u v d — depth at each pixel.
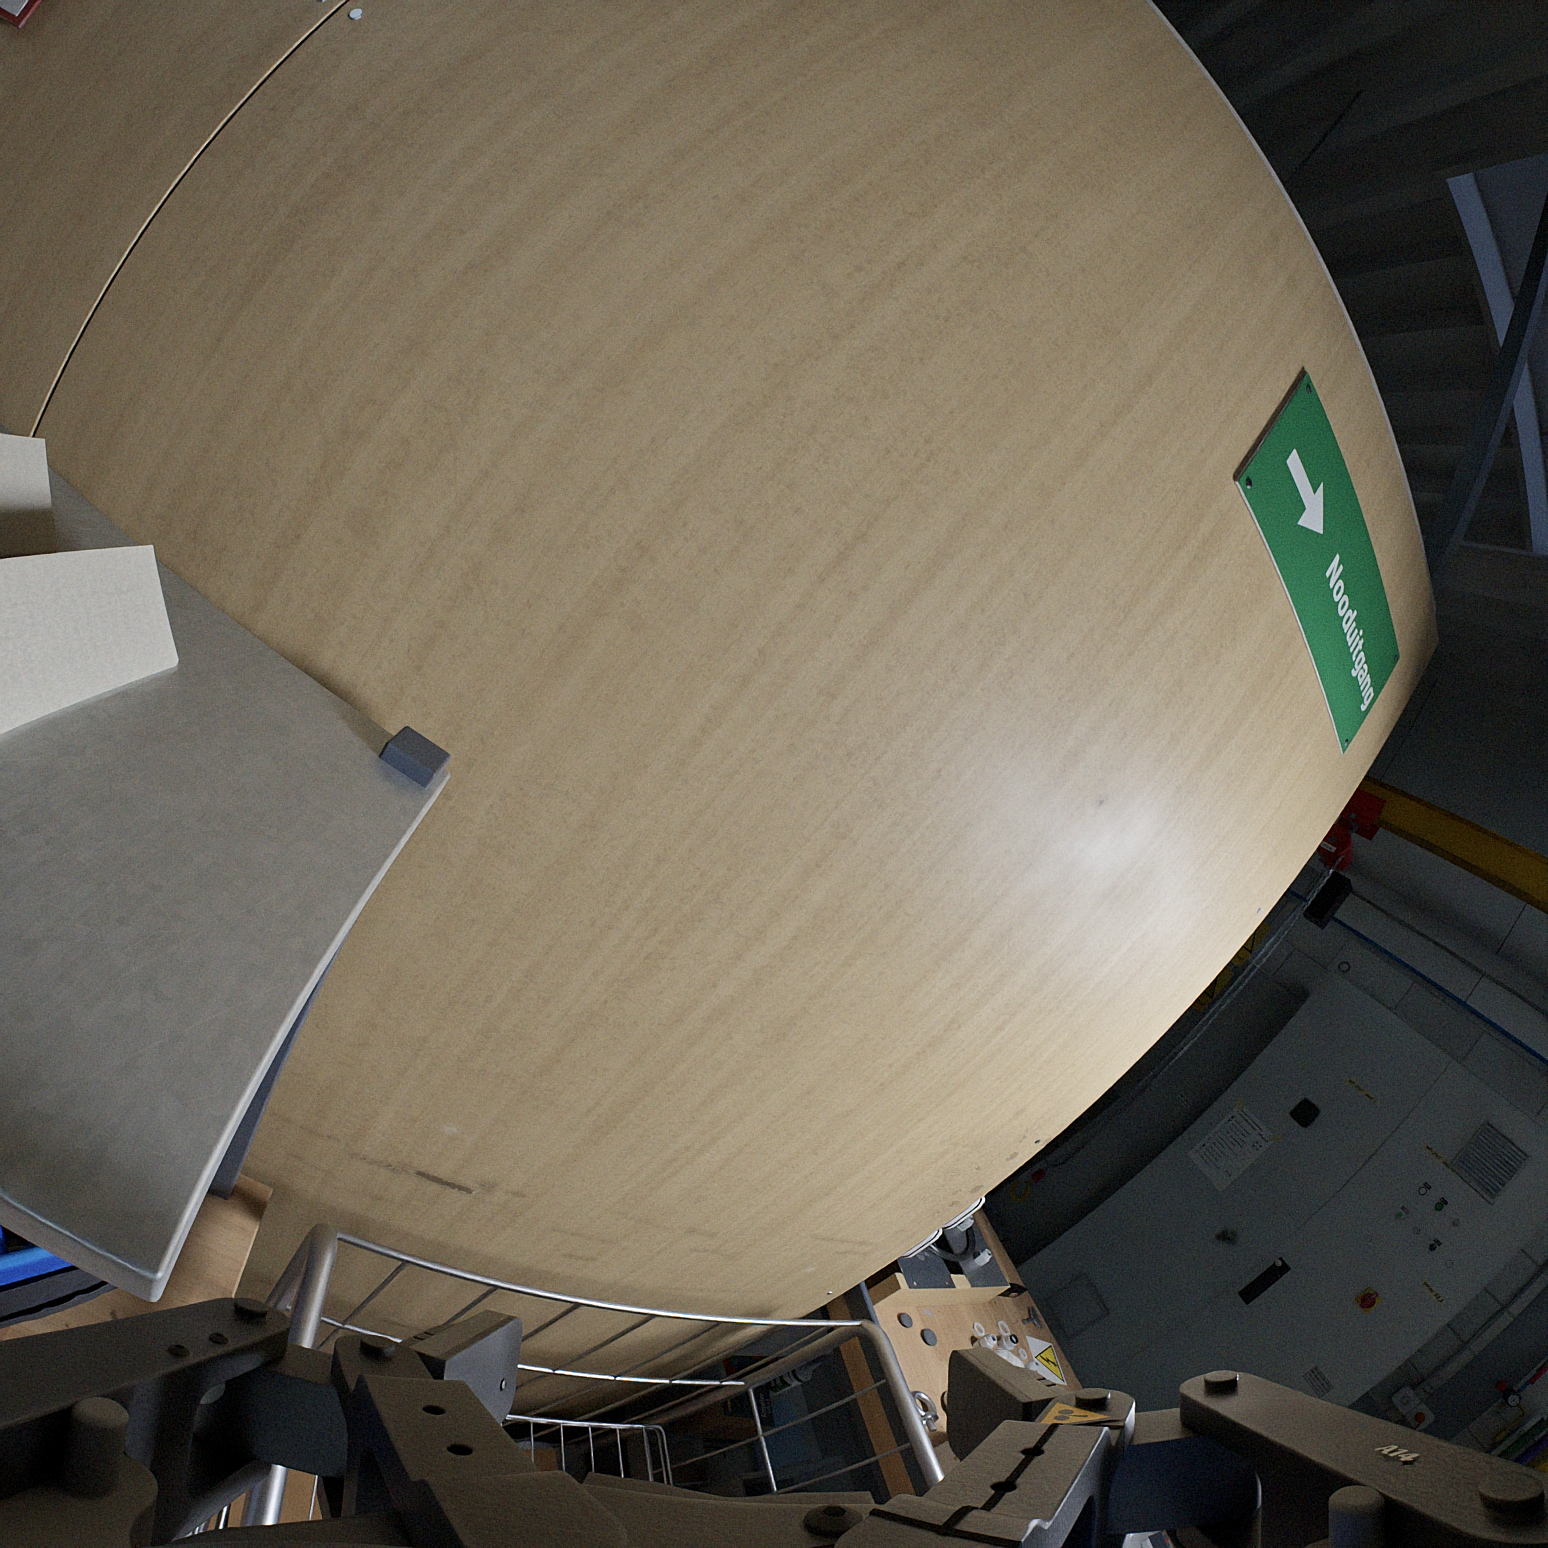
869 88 0.228
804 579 0.330
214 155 0.155
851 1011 0.457
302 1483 0.361
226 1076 0.097
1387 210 0.895
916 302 0.286
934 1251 0.817
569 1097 0.424
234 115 0.149
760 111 0.225
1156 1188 1.781
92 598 0.131
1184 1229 1.595
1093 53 0.231
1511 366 0.478
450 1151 0.420
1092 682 0.403
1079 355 0.316
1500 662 1.783
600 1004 0.398
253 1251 0.423
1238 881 0.547
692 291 0.260
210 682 0.192
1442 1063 1.219
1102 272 0.298
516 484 0.275
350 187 0.191
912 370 0.300
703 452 0.293
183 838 0.135
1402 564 0.467
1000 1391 0.062
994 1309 0.841
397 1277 0.479
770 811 0.375
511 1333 0.077
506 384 0.256
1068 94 0.244
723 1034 0.434
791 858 0.391
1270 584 0.419
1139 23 0.221
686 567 0.312
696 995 0.414
